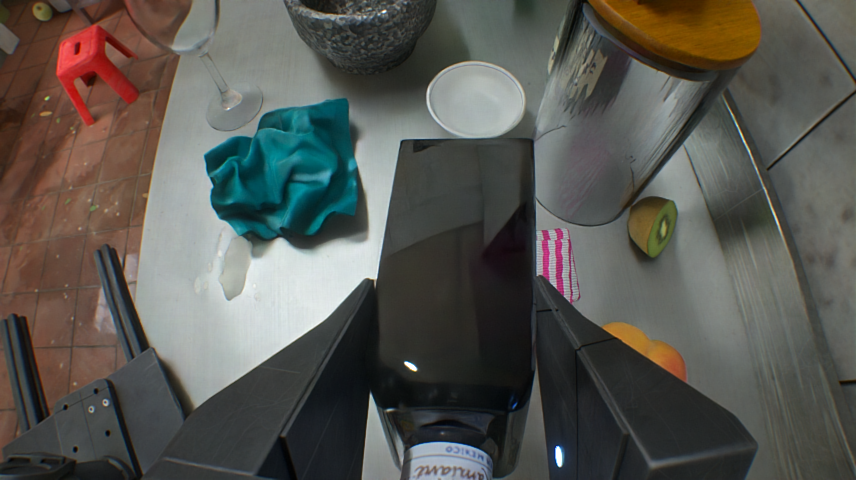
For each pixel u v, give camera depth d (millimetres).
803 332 283
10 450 296
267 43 511
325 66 492
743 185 353
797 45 279
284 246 404
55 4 1758
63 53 1302
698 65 199
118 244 1266
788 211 322
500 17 521
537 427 340
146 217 418
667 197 421
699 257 395
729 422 60
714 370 351
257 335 371
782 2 283
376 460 331
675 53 197
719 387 345
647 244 364
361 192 426
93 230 1287
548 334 111
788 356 300
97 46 1306
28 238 1277
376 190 426
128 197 1334
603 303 380
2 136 1476
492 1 534
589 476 76
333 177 414
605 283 387
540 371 119
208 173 368
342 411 95
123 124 1463
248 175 391
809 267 300
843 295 264
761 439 322
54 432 304
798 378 287
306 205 384
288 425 68
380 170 435
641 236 365
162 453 58
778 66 306
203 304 382
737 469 55
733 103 360
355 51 414
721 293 380
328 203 411
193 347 366
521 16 523
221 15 540
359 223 413
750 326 354
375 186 428
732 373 349
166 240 408
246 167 384
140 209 1316
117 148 1419
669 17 205
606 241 403
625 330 308
